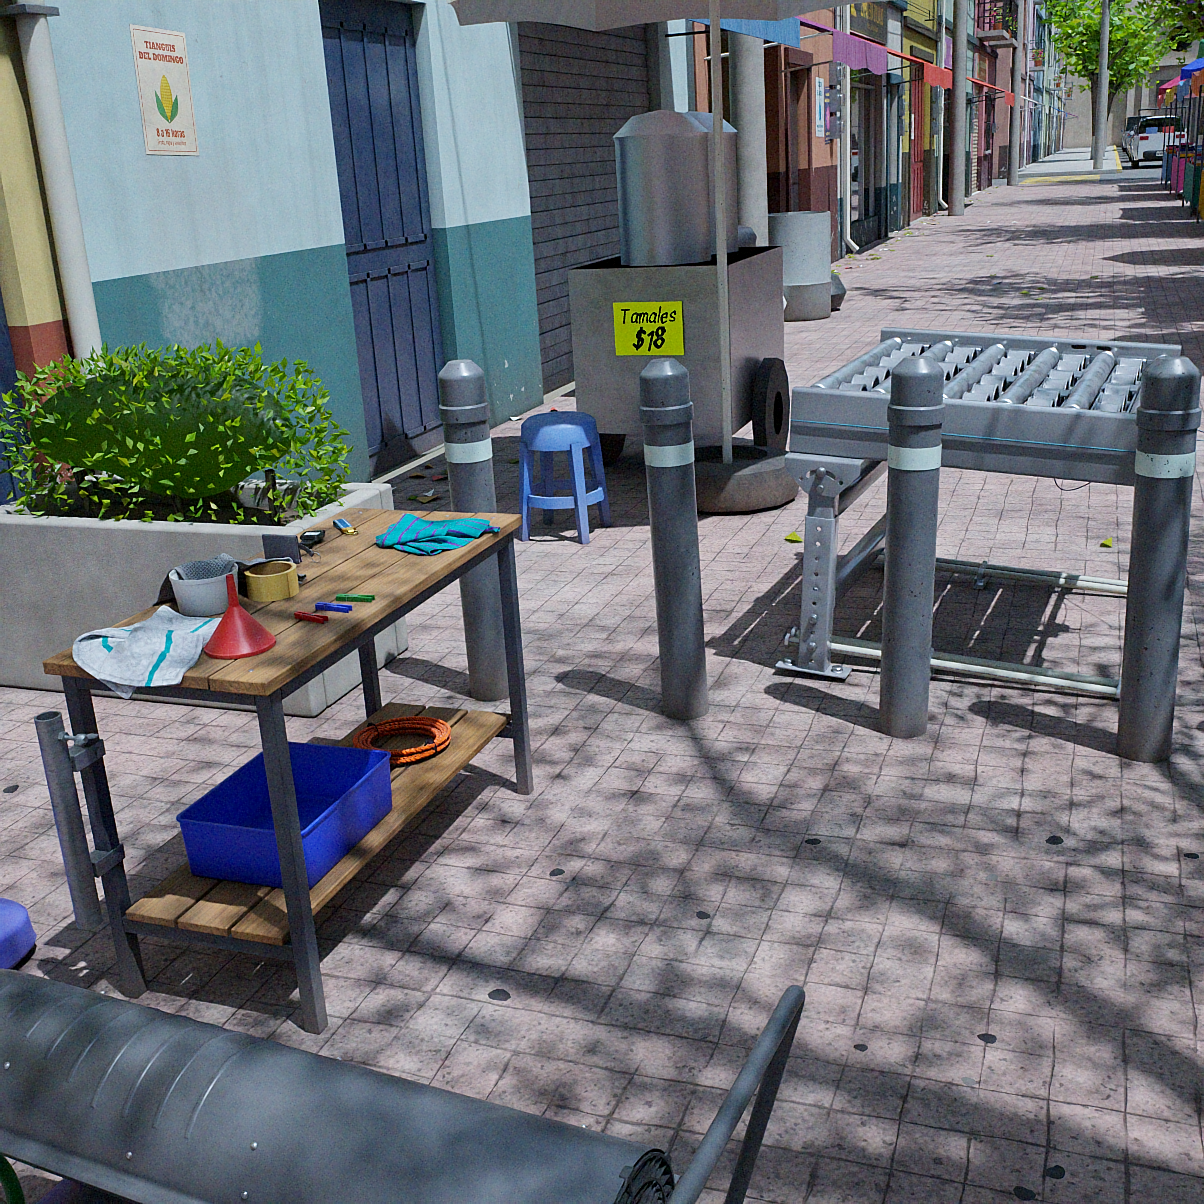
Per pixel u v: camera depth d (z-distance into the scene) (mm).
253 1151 1356
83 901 2256
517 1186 1253
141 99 4554
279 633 2262
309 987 2243
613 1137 1318
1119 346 3989
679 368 3196
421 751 2852
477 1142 1300
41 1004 1565
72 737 2164
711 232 5969
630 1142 1309
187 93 4779
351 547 2744
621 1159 1266
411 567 2582
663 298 5527
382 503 3872
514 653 2981
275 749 2106
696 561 3344
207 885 2401
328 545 2769
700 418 5635
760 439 5855
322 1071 1420
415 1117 1339
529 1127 1319
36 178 4128
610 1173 1248
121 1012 1545
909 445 3051
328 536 2839
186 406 3637
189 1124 1394
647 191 5493
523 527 5132
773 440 5969
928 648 3217
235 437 3608
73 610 3762
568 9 5769
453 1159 1289
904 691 3230
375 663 3145
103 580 3690
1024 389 3465
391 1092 1380
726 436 5499
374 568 2591
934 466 3071
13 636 3873
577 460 4996
